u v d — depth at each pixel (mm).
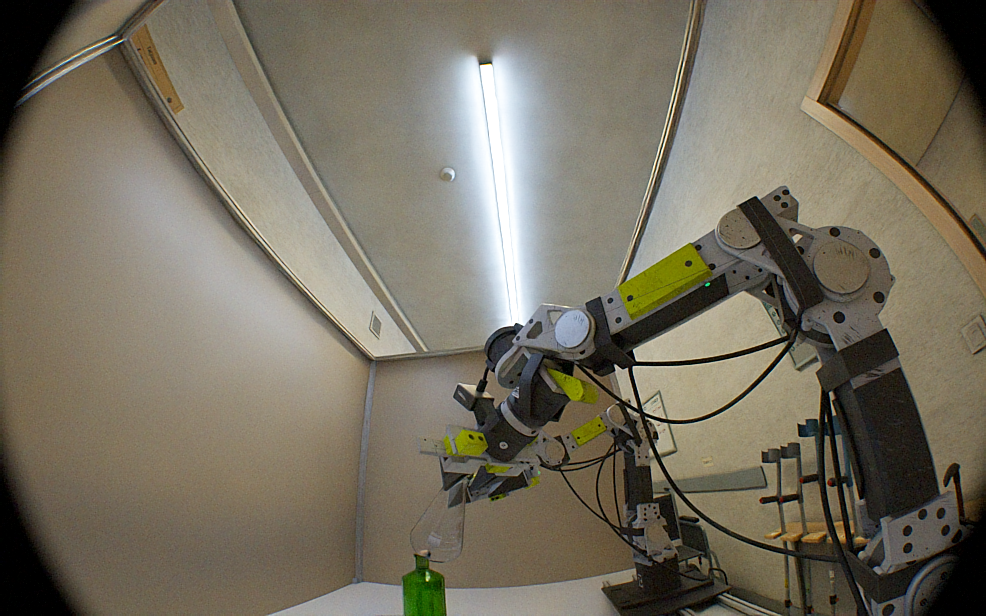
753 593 1040
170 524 258
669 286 234
